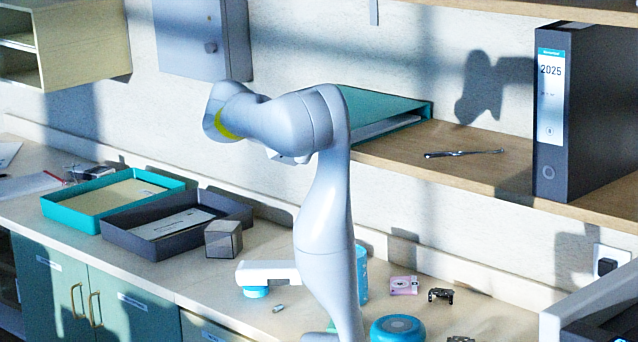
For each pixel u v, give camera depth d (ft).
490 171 7.250
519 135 7.936
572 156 6.567
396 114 8.163
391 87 8.718
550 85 6.482
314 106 4.993
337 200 5.225
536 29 6.451
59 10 10.562
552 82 6.466
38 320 10.799
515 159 7.452
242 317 8.363
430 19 8.246
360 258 8.328
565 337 6.207
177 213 10.503
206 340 8.755
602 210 6.502
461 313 8.237
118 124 11.747
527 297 8.211
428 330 8.007
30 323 10.941
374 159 7.688
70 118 12.425
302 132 4.958
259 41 9.727
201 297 8.736
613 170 6.920
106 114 11.864
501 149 7.669
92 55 10.906
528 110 7.821
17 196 11.221
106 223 9.854
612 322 6.555
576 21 6.235
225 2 9.523
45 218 10.600
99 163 12.121
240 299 8.662
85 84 12.004
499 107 7.998
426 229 8.857
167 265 9.372
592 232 7.711
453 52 8.171
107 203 10.604
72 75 10.795
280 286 8.848
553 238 7.966
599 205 6.580
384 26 8.600
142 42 11.022
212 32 9.656
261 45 9.722
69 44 10.706
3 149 12.728
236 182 10.522
